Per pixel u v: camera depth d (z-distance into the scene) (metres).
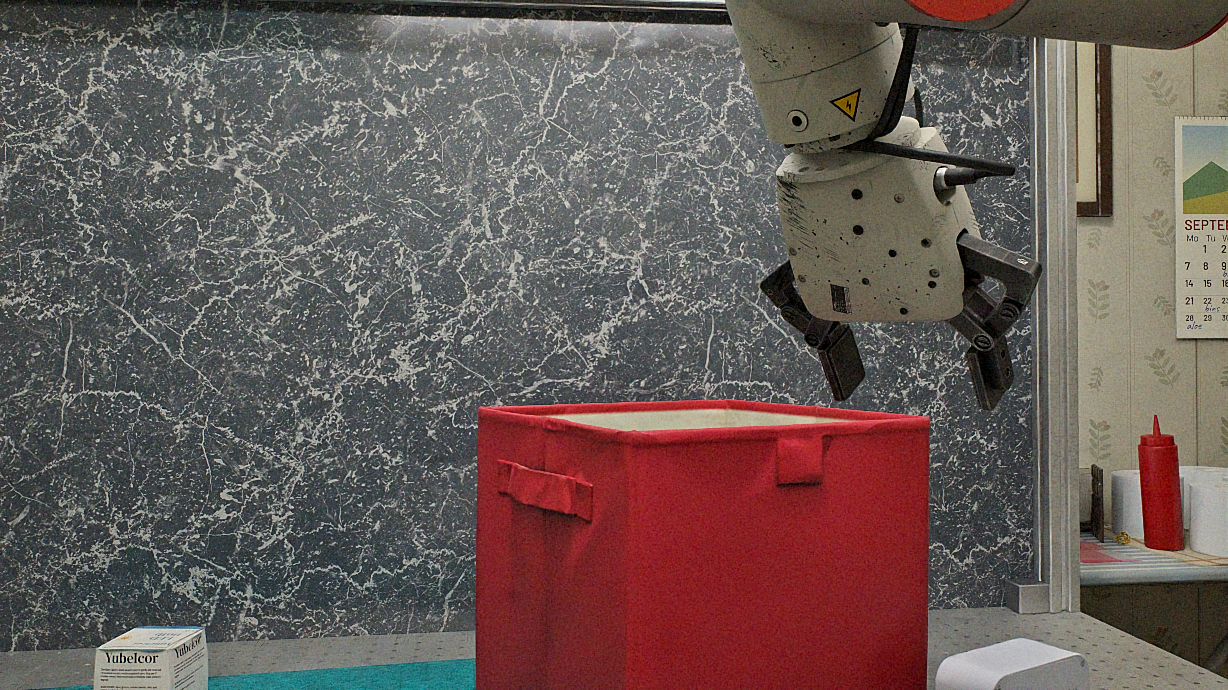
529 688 0.756
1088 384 1.818
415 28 1.148
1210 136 1.830
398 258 1.145
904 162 0.489
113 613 1.107
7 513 1.094
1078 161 1.806
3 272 1.093
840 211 0.520
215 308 1.121
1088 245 1.818
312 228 1.134
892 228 0.508
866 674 0.714
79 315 1.103
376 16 1.142
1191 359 1.837
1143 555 1.469
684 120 1.187
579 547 0.675
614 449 0.631
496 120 1.159
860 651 0.710
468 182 1.155
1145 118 1.828
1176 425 1.835
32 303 1.097
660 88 1.183
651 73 1.182
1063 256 1.210
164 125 1.114
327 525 1.136
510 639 0.783
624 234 1.178
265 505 1.127
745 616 0.657
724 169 1.193
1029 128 1.239
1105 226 1.821
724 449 0.647
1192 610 1.838
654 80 1.182
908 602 0.736
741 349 1.195
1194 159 1.827
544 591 0.733
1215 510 1.453
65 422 1.101
